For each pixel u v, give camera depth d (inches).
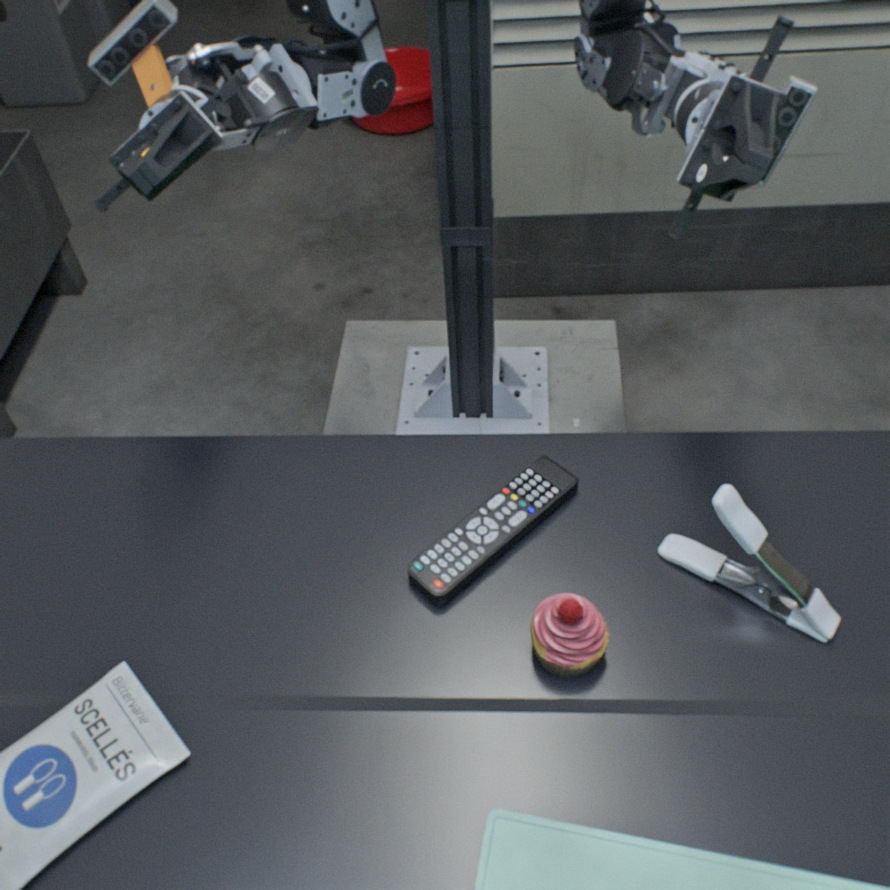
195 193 103.15
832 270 82.29
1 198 75.45
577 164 74.83
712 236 79.87
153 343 84.88
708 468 33.49
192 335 85.32
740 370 77.01
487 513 31.70
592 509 32.53
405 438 35.61
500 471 34.08
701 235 79.82
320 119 34.98
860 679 27.34
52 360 84.15
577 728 26.87
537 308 84.63
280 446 35.77
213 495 34.22
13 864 24.68
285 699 28.16
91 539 33.14
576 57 37.69
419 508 33.10
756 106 25.07
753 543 27.51
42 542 33.19
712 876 23.72
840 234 79.27
